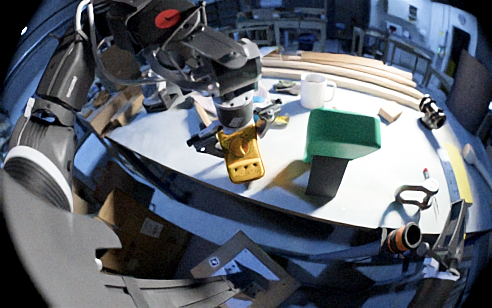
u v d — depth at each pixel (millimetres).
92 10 61
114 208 552
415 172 289
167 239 859
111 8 82
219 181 369
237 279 367
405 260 488
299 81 628
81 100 107
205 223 1149
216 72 141
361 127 164
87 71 99
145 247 695
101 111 614
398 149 346
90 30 77
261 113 271
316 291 718
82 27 65
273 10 2632
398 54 2631
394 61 2847
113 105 681
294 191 329
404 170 302
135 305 61
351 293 621
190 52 163
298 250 937
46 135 56
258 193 337
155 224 783
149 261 701
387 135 384
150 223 750
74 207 631
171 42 112
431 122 341
